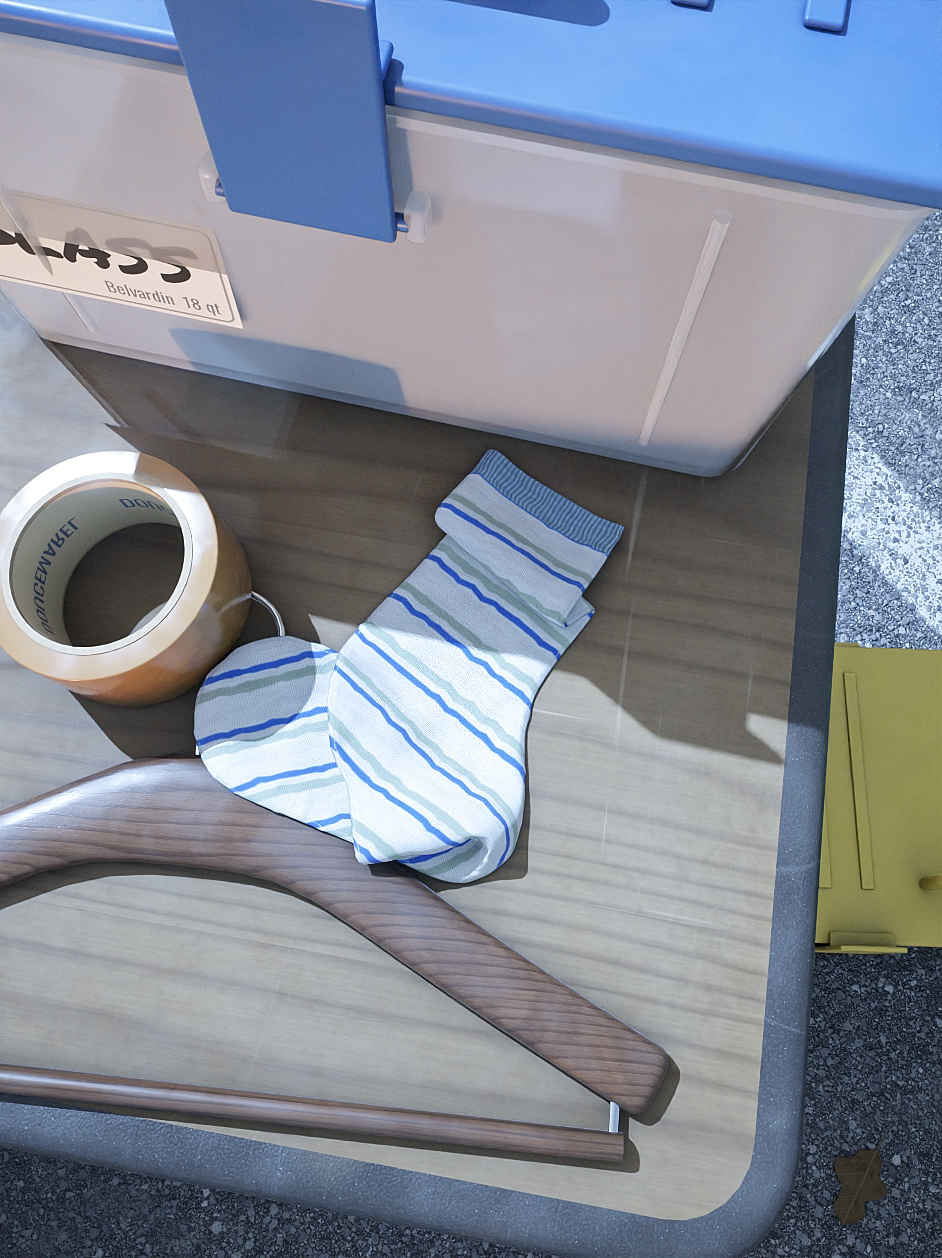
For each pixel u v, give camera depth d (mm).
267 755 442
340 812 434
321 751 449
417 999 421
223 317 443
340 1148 403
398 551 484
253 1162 401
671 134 287
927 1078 1095
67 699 460
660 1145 404
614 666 467
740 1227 395
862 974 1128
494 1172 400
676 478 498
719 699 463
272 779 435
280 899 433
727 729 458
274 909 431
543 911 432
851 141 286
